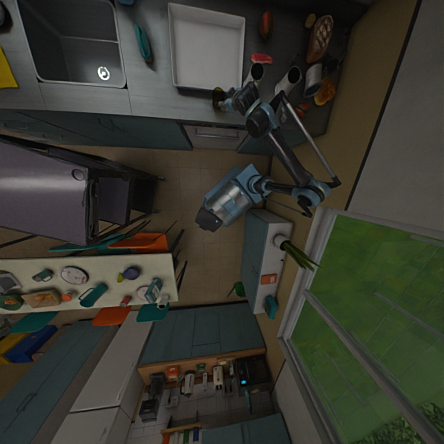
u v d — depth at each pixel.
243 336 1.976
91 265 1.137
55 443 1.060
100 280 1.208
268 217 1.401
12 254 1.696
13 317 2.077
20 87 0.581
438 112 0.422
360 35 0.640
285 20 0.629
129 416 1.454
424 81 0.448
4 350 1.826
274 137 0.473
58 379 1.529
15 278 1.078
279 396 1.503
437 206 0.432
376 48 0.579
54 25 0.602
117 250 1.419
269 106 0.428
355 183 0.694
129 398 1.474
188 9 0.550
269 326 1.768
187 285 2.332
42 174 0.605
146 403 1.425
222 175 1.711
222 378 1.700
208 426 1.493
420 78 0.457
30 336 2.039
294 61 0.680
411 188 0.493
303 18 0.634
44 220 0.682
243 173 1.160
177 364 1.675
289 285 1.305
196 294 2.446
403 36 0.491
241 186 1.262
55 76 0.648
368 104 0.623
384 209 0.576
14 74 0.561
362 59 0.638
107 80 0.748
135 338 1.914
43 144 0.829
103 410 1.265
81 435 1.115
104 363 1.620
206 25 0.596
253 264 1.582
